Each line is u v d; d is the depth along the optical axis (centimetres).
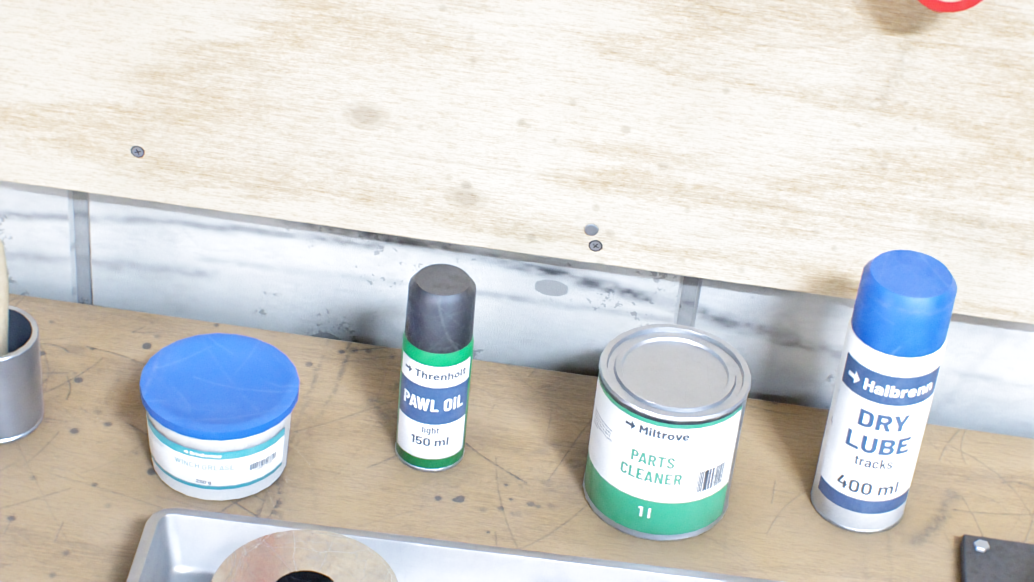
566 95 151.7
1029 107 147.9
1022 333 161.4
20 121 158.5
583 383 164.9
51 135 158.9
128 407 158.5
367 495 153.2
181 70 154.3
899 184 152.7
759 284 159.1
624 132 152.9
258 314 168.9
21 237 167.3
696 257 158.4
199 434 146.9
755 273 158.6
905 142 150.7
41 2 152.4
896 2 144.5
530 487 155.2
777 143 152.0
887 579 150.8
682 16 147.0
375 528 150.7
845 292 158.6
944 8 139.4
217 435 146.9
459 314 147.9
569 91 151.5
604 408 148.7
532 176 156.0
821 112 150.1
